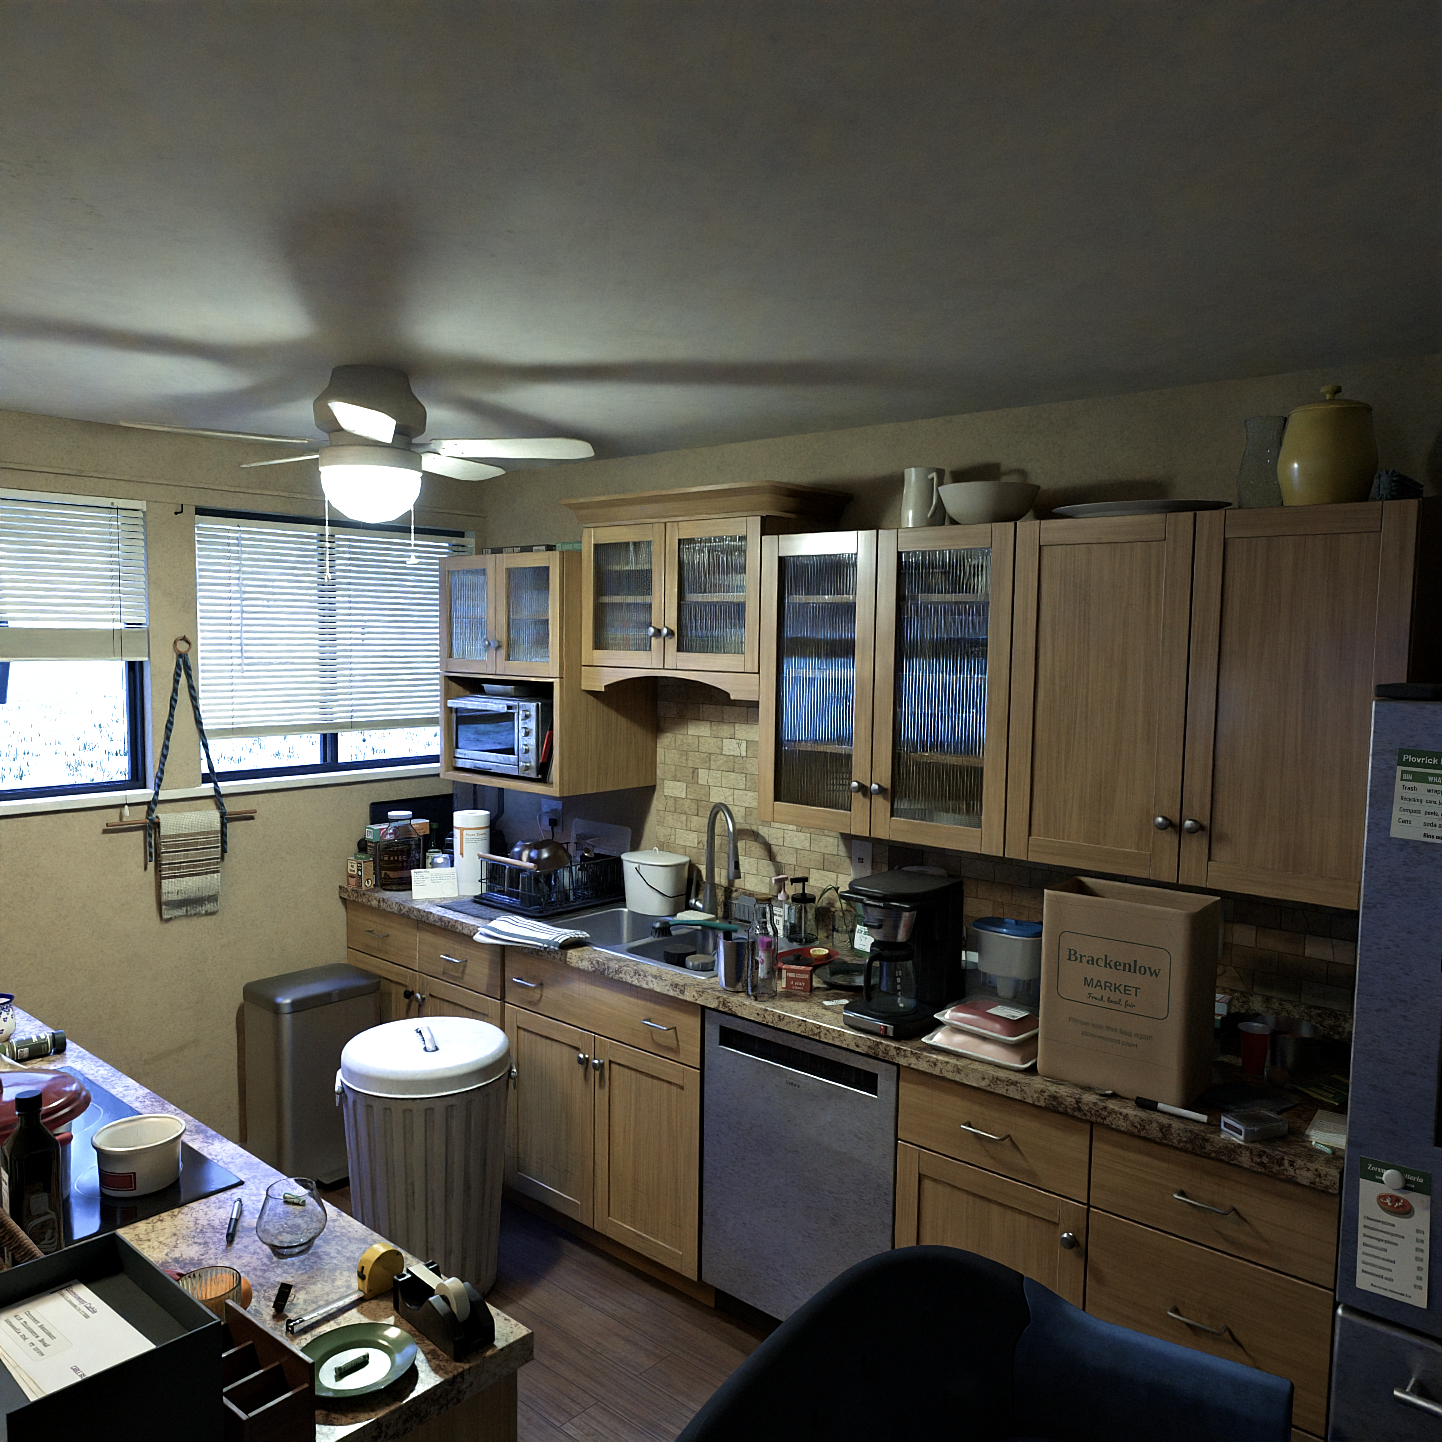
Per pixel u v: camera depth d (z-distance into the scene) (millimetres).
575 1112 3433
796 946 3440
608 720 3805
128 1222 1798
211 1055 3870
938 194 1585
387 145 1450
